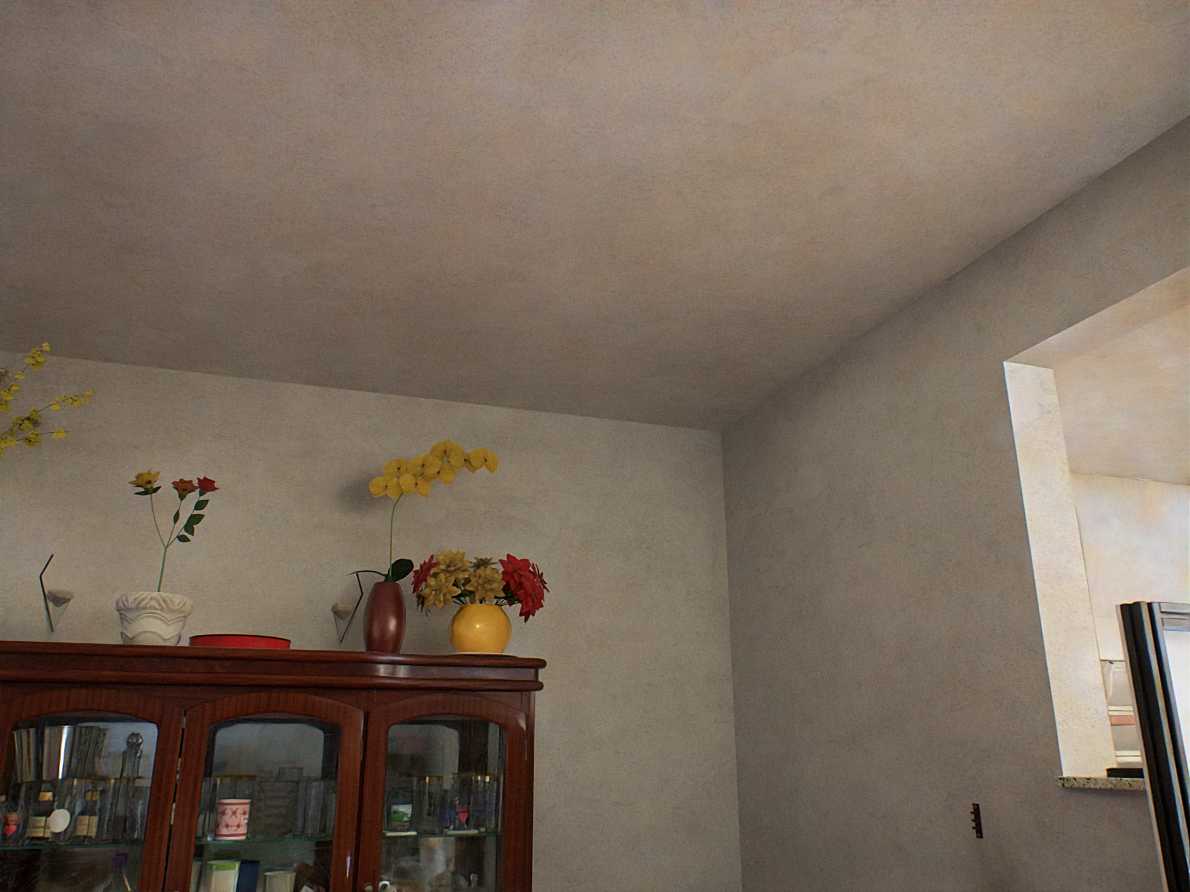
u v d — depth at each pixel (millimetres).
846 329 2828
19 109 1854
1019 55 1712
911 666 2508
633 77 1768
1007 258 2317
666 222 2254
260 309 2697
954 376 2459
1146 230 1942
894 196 2148
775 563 3236
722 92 1808
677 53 1707
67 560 2860
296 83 1783
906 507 2593
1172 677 1140
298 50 1699
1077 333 2140
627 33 1659
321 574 3088
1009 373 2290
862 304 2669
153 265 2451
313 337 2880
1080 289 2091
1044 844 2035
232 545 3025
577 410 3501
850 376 2915
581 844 3106
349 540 3148
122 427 3021
